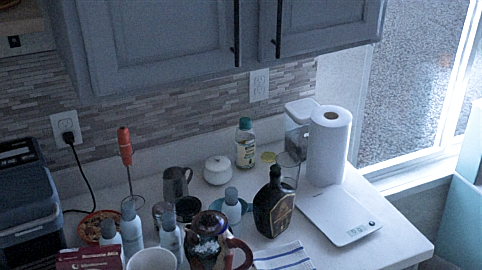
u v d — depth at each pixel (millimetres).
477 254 2505
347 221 1598
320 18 1371
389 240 1566
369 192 1732
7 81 1444
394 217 1642
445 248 2691
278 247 1517
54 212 1238
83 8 1106
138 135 1698
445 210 2621
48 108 1528
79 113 1576
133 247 1469
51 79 1489
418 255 1529
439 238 2713
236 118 1836
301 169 1821
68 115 1556
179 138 1773
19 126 1521
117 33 1167
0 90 1449
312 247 1538
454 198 2545
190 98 1711
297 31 1369
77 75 1191
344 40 1440
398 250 1536
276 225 1531
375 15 1443
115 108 1617
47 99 1514
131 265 1304
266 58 1359
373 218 1611
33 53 1438
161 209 1525
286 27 1346
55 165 1628
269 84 1821
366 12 1426
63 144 1596
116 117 1633
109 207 1661
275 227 1532
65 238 1558
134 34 1177
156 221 1526
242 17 1295
